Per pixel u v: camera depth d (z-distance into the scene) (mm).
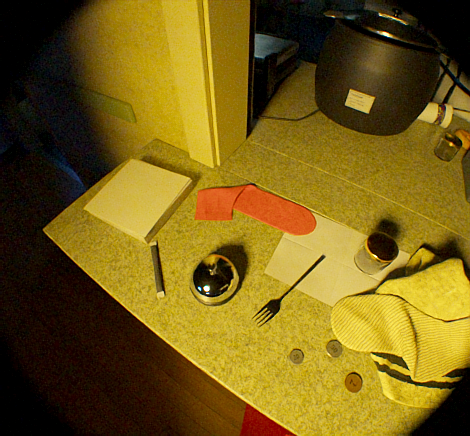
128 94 563
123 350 1123
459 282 321
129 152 795
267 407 300
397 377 307
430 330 330
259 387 315
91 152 1020
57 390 991
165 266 420
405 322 324
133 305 380
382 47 450
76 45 527
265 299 387
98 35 462
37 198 1695
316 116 692
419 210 492
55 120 1008
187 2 298
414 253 432
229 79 438
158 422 950
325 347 344
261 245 444
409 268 402
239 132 571
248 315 372
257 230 463
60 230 462
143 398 1005
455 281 325
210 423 955
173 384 1044
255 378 322
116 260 426
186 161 576
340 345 343
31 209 1633
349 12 503
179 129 553
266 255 432
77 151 1134
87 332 1165
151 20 370
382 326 342
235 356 338
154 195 477
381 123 568
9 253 1419
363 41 467
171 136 591
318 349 343
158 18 360
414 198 512
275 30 3137
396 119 551
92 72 577
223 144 533
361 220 477
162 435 920
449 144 552
